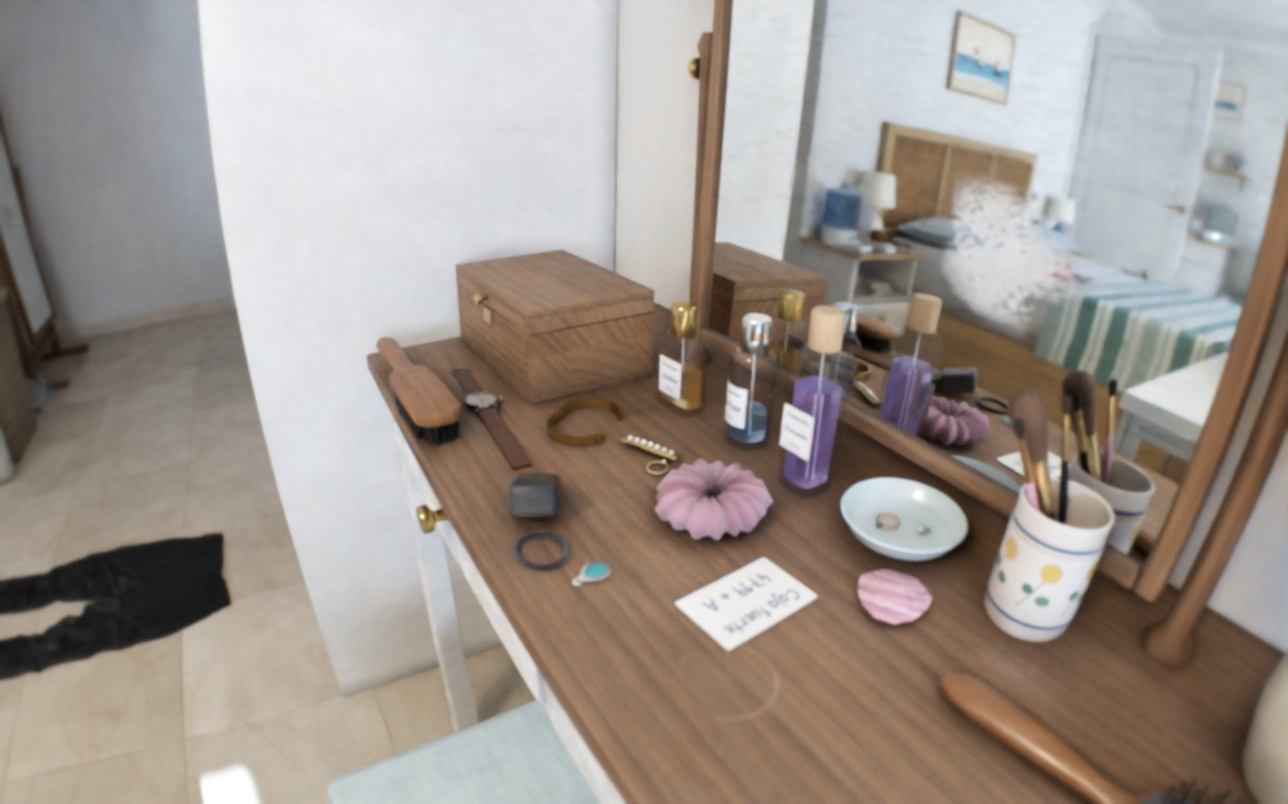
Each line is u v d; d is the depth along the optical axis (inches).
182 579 58.51
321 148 33.99
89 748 39.92
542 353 28.13
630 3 38.11
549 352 28.30
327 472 41.34
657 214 40.79
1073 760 12.01
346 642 46.75
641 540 20.54
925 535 20.27
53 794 35.61
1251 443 12.65
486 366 32.44
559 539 20.31
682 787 12.82
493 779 24.91
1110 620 16.66
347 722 46.25
